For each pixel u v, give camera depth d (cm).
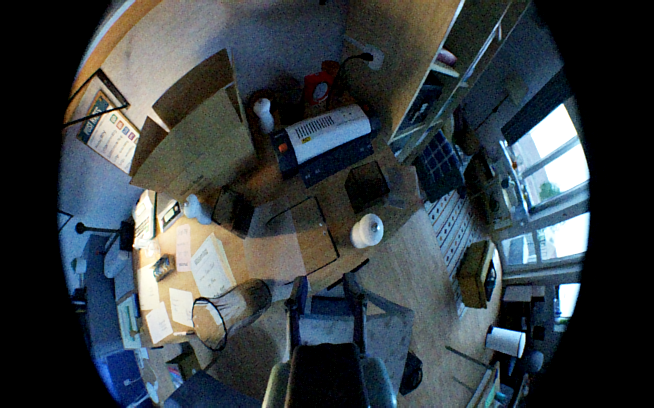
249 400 42.1
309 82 40.4
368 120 39.0
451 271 112.7
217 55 21.7
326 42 41.3
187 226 31.6
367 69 40.4
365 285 109.1
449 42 26.8
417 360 63.1
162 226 28.1
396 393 24.6
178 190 23.5
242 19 21.0
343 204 38.1
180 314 22.0
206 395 27.8
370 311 101.8
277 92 51.6
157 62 11.8
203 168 26.1
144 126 14.1
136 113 13.8
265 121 39.2
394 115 40.0
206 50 21.3
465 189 145.8
